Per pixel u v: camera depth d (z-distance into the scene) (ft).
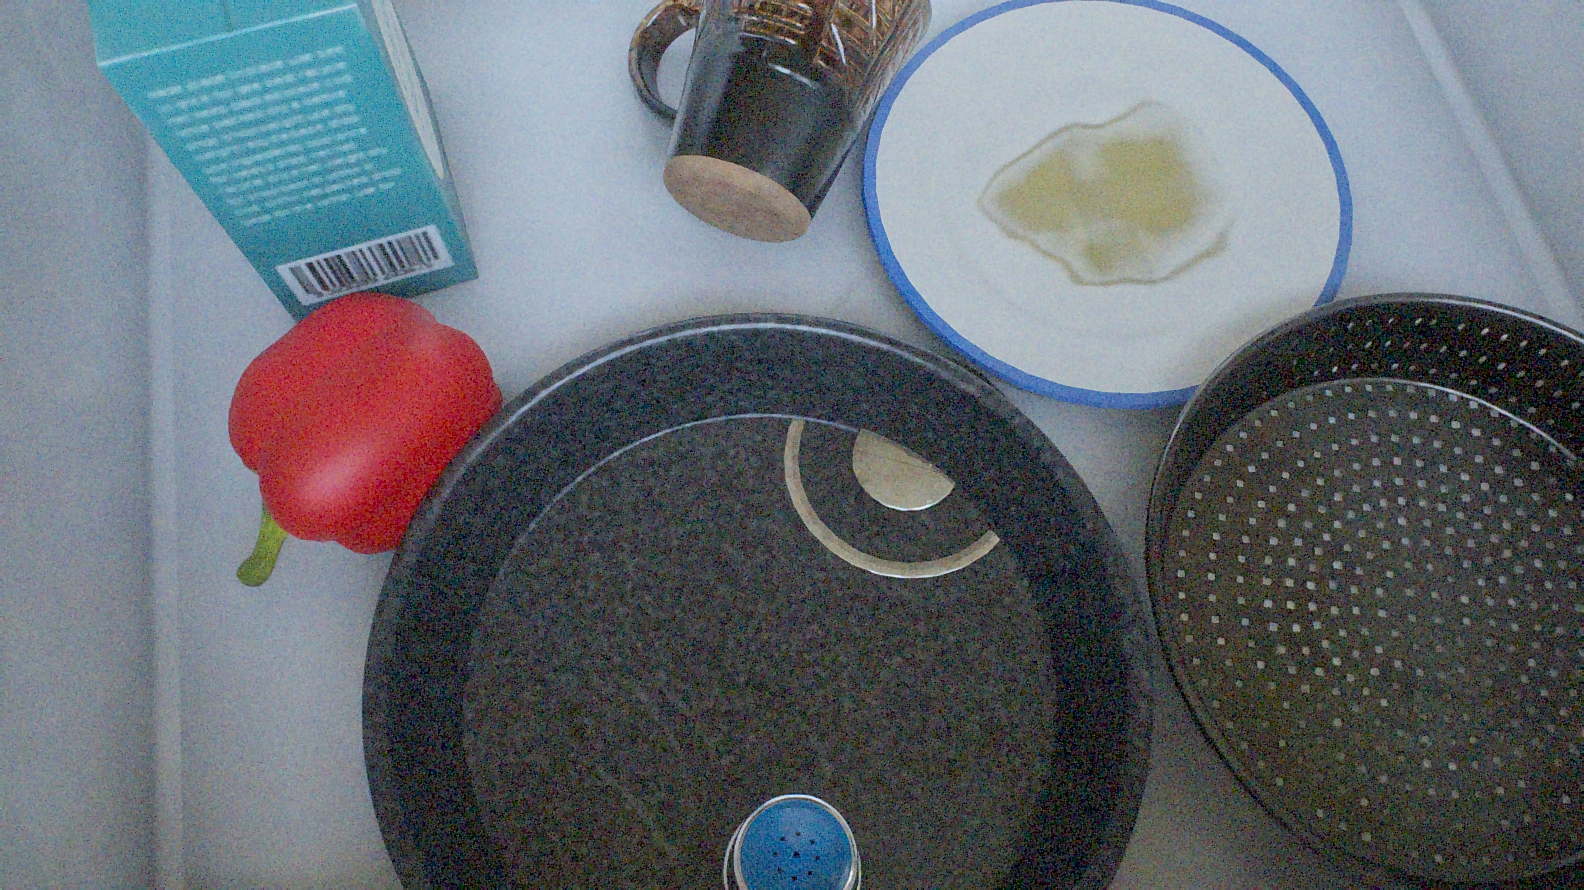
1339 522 1.449
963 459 1.422
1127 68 1.654
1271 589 1.412
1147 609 1.406
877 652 1.379
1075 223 1.577
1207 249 1.569
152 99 1.124
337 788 1.320
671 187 1.490
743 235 1.566
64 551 1.216
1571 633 1.398
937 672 1.371
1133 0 1.666
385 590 1.264
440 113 1.652
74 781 1.156
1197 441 1.435
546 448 1.394
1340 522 1.449
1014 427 1.347
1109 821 1.193
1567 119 1.509
